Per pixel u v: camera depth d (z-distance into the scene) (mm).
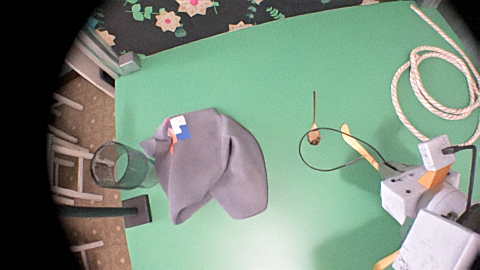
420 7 537
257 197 379
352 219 384
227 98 459
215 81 471
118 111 456
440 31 501
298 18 522
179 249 373
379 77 469
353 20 519
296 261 366
